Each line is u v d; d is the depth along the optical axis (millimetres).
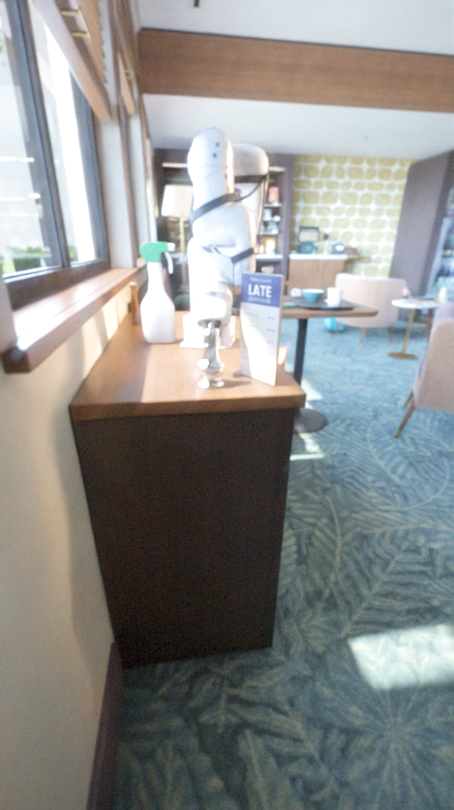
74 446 659
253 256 718
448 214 5079
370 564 1269
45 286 833
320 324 5161
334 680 929
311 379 3027
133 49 2422
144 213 3106
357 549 1332
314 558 1292
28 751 417
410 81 3473
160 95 3288
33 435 478
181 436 685
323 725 842
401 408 2498
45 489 510
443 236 5189
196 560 825
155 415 656
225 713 862
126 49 2309
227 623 934
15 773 385
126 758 785
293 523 1454
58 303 705
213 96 3301
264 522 807
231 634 955
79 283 1068
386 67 3400
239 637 966
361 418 2347
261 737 820
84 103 1448
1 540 381
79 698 612
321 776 761
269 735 824
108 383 721
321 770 769
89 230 1677
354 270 6157
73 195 1612
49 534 516
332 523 1455
